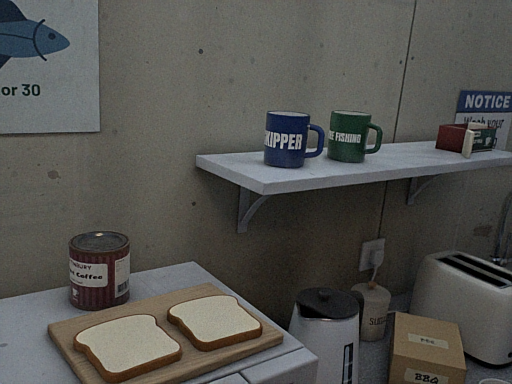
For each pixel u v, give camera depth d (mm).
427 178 1403
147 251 944
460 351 1035
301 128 869
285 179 804
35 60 742
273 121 868
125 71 827
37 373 596
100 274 727
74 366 596
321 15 1030
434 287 1226
